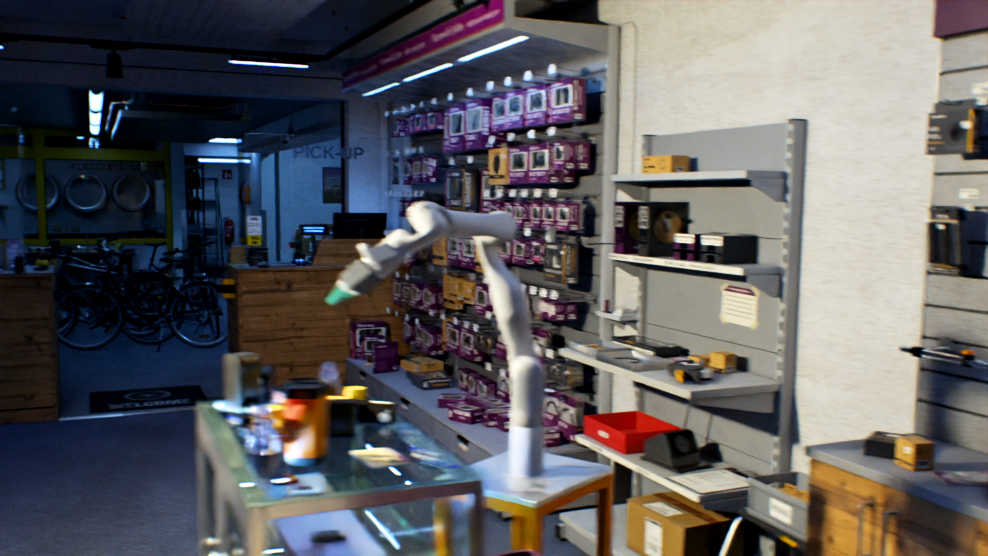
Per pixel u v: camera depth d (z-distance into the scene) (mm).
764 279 3363
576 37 4372
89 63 6981
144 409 6795
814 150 3304
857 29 3099
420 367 6310
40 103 9309
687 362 3546
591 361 3899
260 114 10345
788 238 3356
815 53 3281
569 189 4861
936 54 2815
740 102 3669
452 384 6217
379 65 6039
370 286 2346
